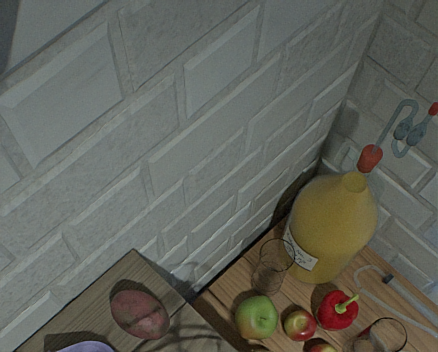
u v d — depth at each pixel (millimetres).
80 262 472
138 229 508
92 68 287
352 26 528
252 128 536
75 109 302
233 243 855
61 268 446
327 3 448
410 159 695
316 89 592
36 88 267
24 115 275
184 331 498
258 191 727
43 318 497
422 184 717
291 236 772
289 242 793
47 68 264
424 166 684
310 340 857
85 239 439
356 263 897
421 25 537
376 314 872
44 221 368
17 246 373
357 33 559
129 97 339
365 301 877
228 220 737
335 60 567
